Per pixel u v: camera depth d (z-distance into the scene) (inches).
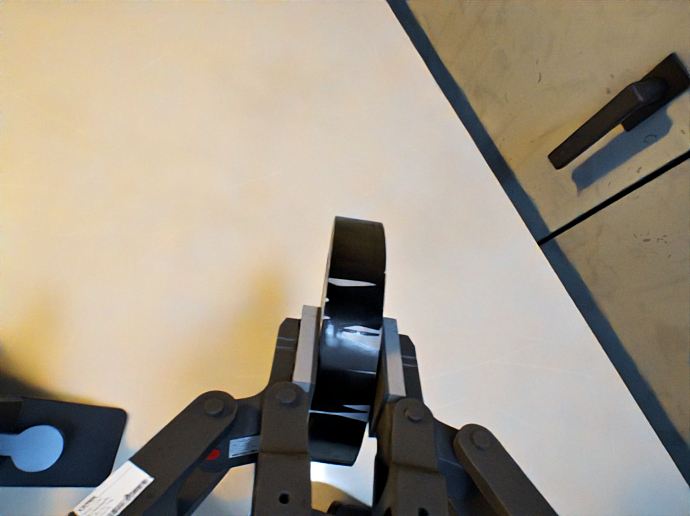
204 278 17.86
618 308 23.35
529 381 19.18
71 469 14.33
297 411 4.90
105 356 16.32
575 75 20.33
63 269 16.95
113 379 16.14
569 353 19.94
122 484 3.95
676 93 16.84
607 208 21.58
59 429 13.05
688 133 17.20
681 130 17.37
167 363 16.65
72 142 18.52
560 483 18.10
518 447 18.22
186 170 19.10
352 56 22.68
